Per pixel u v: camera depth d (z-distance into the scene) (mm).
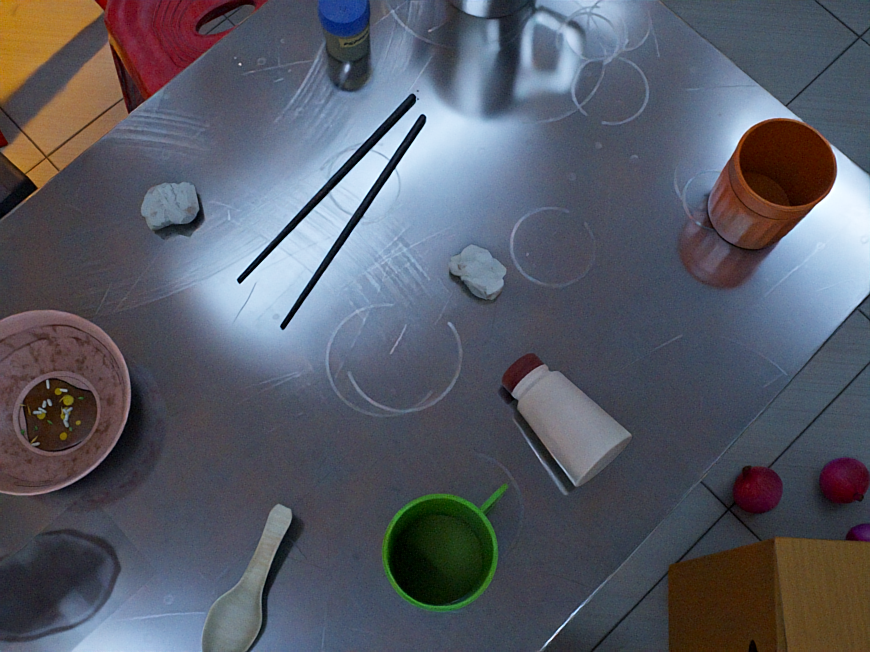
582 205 939
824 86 1823
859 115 1808
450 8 996
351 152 950
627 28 992
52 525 849
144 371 887
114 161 944
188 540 847
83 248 919
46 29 1831
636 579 1574
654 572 1577
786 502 1611
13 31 1829
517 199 939
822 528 1601
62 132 1774
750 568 1174
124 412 817
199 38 1323
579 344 901
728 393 890
